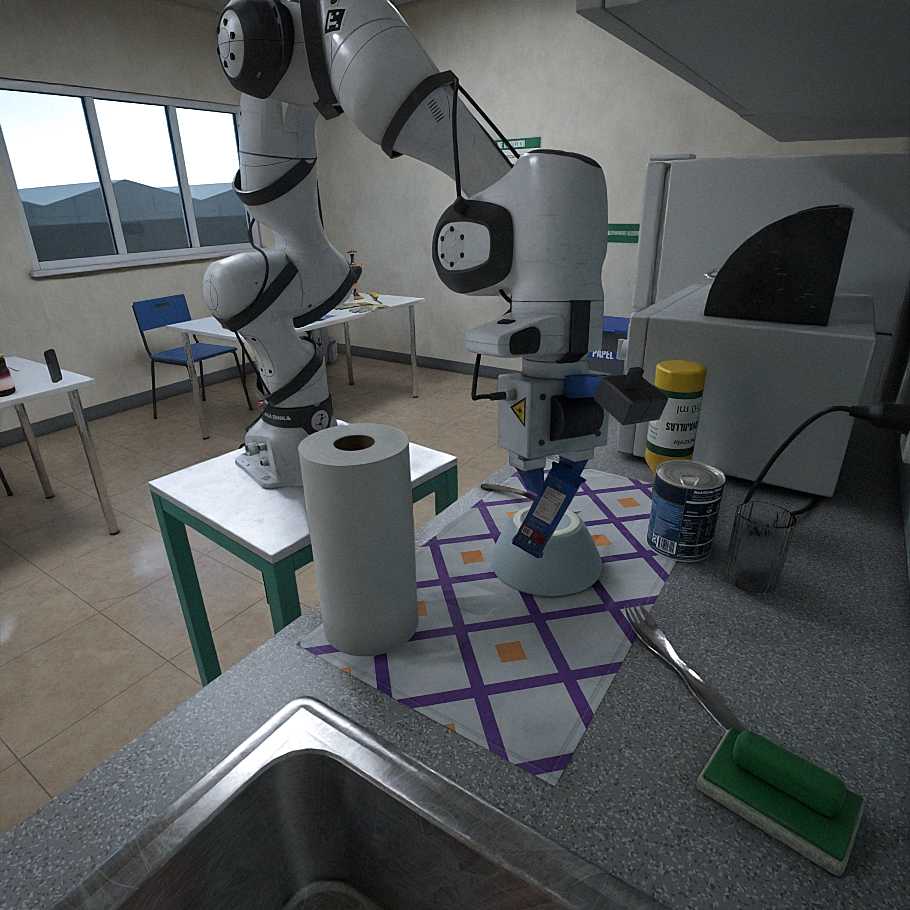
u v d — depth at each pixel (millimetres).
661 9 341
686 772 488
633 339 989
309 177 830
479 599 709
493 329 518
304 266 898
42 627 2023
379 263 4998
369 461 535
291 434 979
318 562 595
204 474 1056
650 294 1519
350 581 582
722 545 808
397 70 582
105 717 1659
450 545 821
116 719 1652
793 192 1264
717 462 981
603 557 786
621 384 476
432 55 4076
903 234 1182
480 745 517
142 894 414
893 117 803
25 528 2662
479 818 453
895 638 629
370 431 604
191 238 4382
